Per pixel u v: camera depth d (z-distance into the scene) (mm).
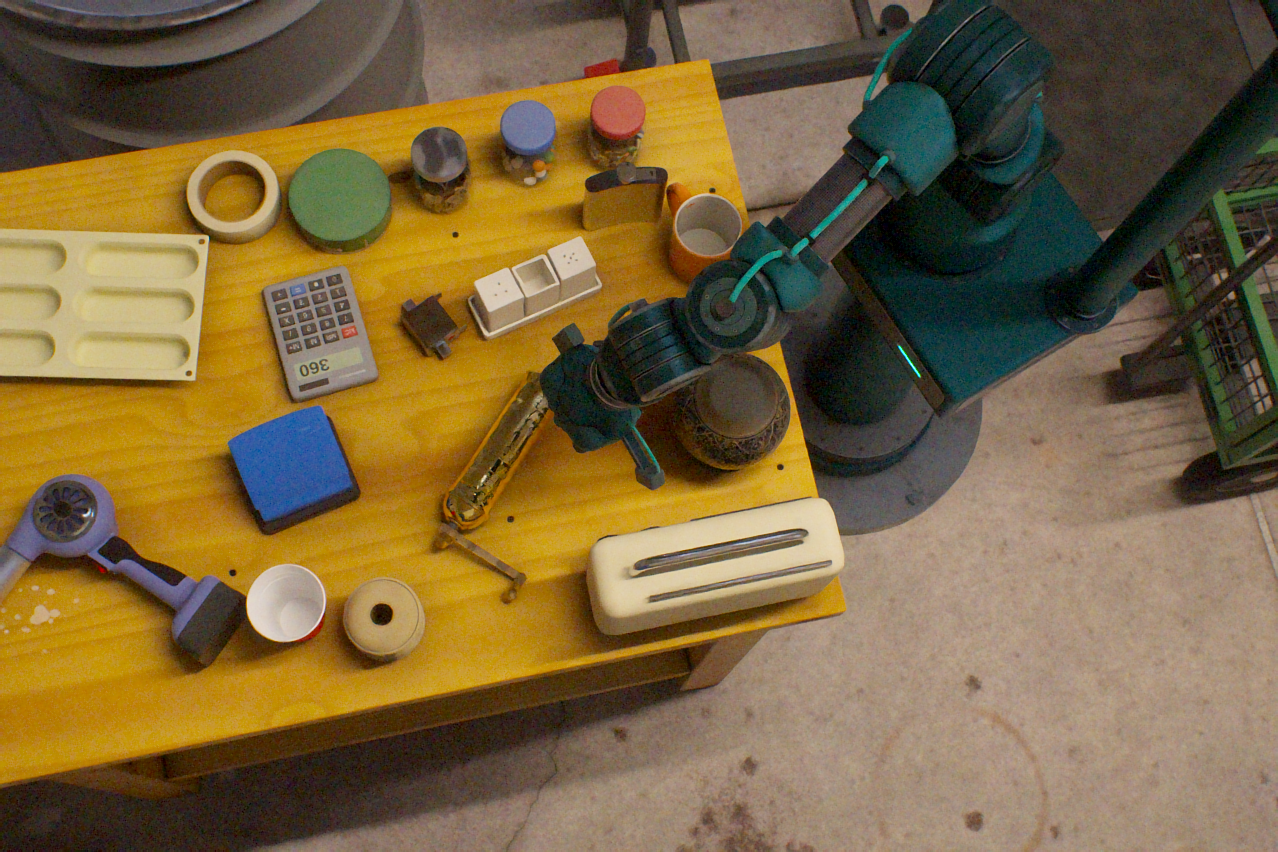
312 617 1674
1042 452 2682
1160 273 2487
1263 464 2452
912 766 2515
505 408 1714
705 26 2886
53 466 1708
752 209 2790
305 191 1768
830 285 2700
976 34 1250
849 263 1911
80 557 1680
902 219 1850
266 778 2454
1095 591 2616
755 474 1749
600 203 1753
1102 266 1756
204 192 1796
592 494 1732
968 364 1860
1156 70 2906
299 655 1663
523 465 1737
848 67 2878
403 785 2463
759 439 1636
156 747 1628
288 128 1840
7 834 2409
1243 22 2946
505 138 1743
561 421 1470
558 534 1717
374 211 1766
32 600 1664
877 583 2599
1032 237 1913
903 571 2608
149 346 1749
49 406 1727
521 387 1717
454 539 1678
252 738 2240
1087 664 2579
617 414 1456
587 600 1697
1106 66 2902
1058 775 2524
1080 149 2849
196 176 1776
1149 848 2499
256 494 1660
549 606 1693
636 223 1830
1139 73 2902
